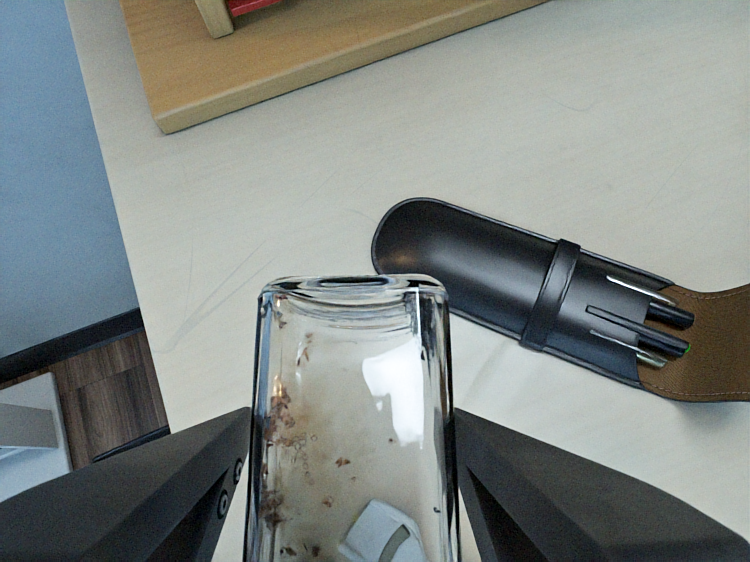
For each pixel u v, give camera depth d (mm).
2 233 747
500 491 105
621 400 291
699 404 289
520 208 327
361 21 349
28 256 816
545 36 363
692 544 71
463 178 335
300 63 342
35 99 572
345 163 342
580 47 359
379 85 358
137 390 1157
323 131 350
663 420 287
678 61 352
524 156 337
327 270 321
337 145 346
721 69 349
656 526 75
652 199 325
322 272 321
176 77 343
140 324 1179
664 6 365
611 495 85
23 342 1064
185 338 313
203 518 112
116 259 913
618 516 78
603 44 359
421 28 349
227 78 341
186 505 99
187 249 330
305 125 352
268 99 359
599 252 316
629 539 72
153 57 349
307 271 322
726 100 342
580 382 295
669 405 289
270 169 343
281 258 325
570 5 369
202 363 309
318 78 356
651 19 363
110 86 368
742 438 283
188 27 355
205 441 110
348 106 354
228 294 320
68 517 76
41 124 604
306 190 338
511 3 358
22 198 699
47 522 74
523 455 104
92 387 1163
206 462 108
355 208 332
